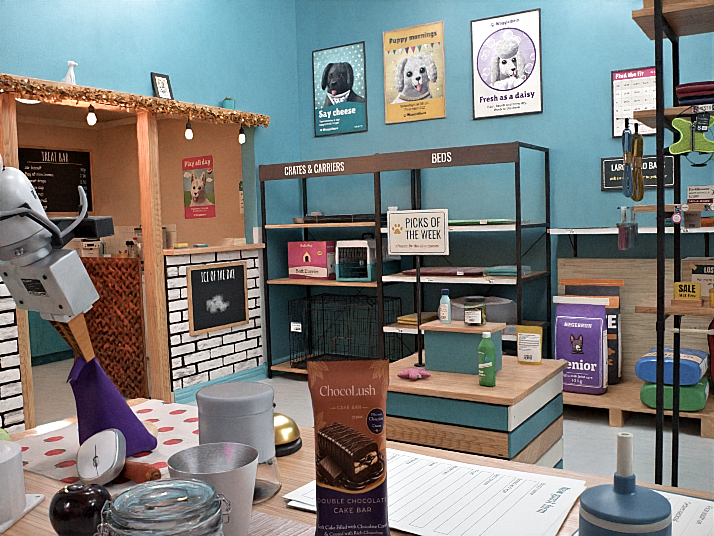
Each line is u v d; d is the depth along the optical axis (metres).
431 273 4.734
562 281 4.656
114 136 7.289
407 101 5.373
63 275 0.864
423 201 5.376
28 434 1.097
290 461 0.946
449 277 4.586
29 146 6.742
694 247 4.356
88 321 5.170
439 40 5.186
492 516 0.740
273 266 5.698
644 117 2.581
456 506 0.769
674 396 2.990
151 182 4.643
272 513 0.777
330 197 5.846
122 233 7.325
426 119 5.296
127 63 4.419
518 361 3.091
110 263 4.904
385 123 5.488
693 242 4.357
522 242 4.972
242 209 6.387
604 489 0.559
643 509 0.524
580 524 0.554
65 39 4.031
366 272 5.066
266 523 0.749
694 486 3.095
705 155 4.278
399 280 4.783
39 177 6.852
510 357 3.217
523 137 4.906
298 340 5.997
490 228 4.394
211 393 0.813
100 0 4.231
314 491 0.826
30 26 3.839
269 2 5.603
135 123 7.094
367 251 5.041
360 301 5.232
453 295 5.301
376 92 5.526
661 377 2.593
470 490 0.813
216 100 5.111
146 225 4.687
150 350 4.765
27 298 0.920
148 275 4.715
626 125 2.723
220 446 0.763
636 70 4.451
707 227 4.064
